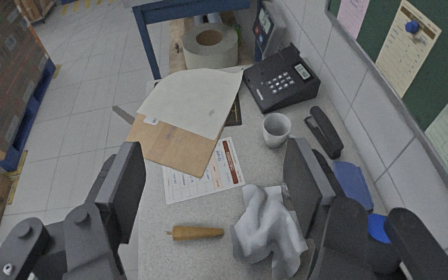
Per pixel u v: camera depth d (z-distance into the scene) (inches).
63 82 84.27
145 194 23.93
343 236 2.47
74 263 2.21
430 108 14.19
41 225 2.55
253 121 28.22
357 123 24.51
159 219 22.38
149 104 30.72
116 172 3.41
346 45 24.06
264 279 18.88
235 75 32.48
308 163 3.55
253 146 26.27
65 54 95.73
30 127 71.82
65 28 110.66
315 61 32.02
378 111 20.75
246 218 20.42
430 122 14.36
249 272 19.28
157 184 24.48
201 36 66.38
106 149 64.79
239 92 31.07
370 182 22.81
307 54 34.15
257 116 28.60
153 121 28.96
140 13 44.49
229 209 22.51
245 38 77.76
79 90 80.46
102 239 2.46
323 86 30.96
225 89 31.35
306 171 3.42
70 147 66.20
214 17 75.68
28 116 74.40
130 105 73.73
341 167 21.01
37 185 59.63
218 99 30.26
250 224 19.79
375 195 22.00
